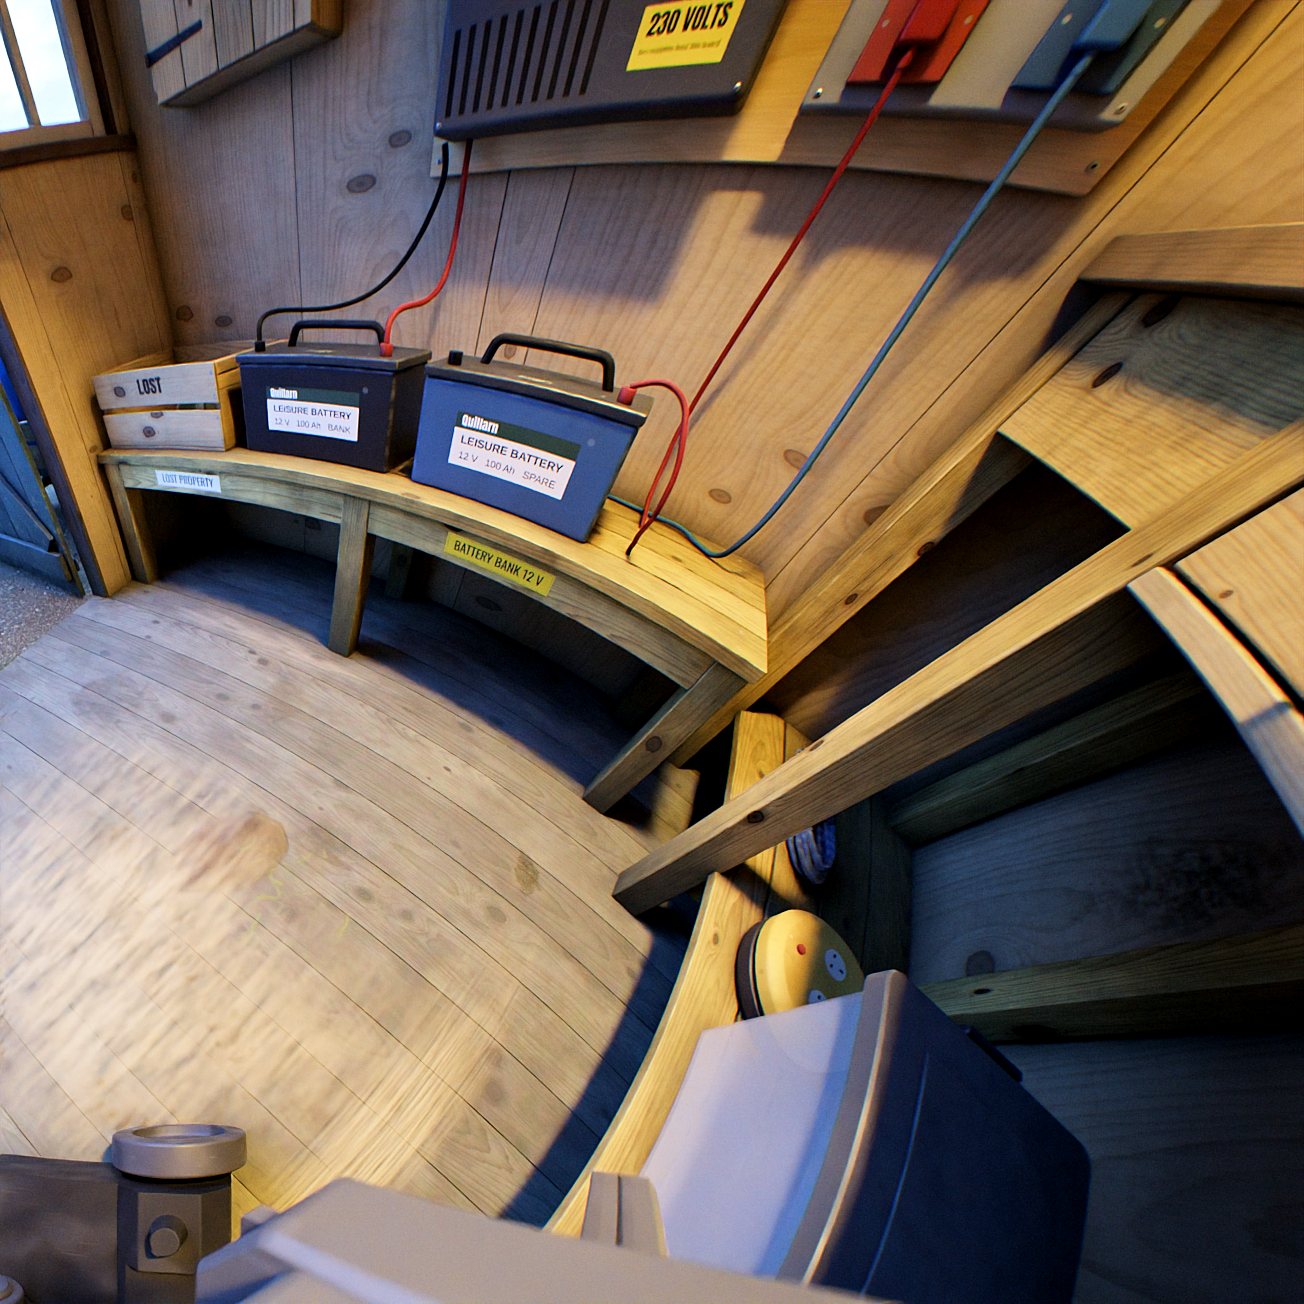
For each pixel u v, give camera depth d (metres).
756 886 0.314
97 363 0.676
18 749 1.101
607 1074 0.485
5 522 1.254
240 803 0.869
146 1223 0.473
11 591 1.456
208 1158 0.503
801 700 0.290
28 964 0.880
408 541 0.572
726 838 0.316
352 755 0.832
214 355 0.658
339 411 0.482
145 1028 0.772
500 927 0.635
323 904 0.752
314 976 0.716
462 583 0.806
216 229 0.391
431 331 0.379
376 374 0.386
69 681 1.144
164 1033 0.759
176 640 1.092
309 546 1.071
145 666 1.085
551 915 0.606
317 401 0.490
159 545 1.223
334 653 0.936
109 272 0.498
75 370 0.668
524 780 0.696
